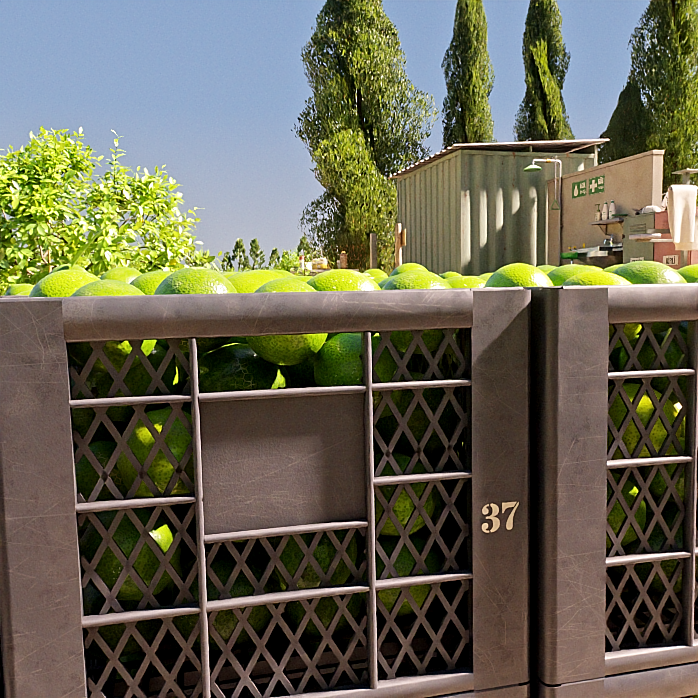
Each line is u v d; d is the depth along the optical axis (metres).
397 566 0.517
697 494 0.536
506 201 9.090
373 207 13.714
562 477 0.500
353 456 0.475
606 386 0.502
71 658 0.438
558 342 0.490
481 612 0.503
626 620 0.531
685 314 0.511
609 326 0.517
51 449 0.424
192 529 0.530
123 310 0.427
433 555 0.536
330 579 0.489
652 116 15.366
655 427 0.530
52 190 5.336
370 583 0.481
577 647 0.514
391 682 0.495
